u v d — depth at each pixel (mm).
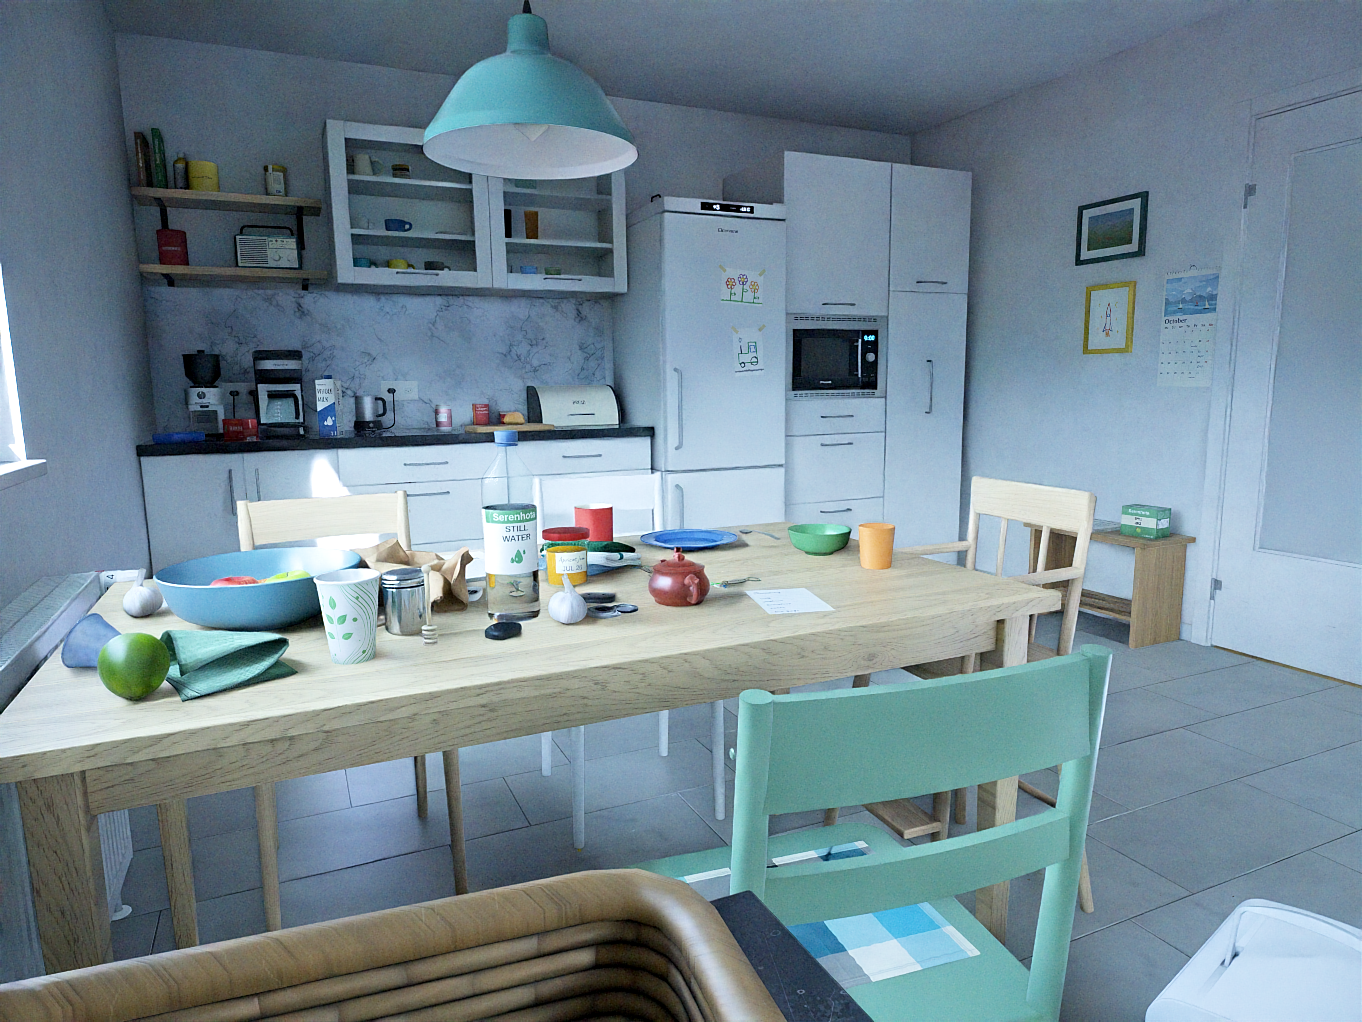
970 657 1603
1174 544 3450
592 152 1492
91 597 1599
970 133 4459
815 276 4038
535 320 4108
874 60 3709
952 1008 881
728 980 180
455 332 3962
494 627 1202
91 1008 180
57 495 1937
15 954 1060
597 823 2155
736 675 1223
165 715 929
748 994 175
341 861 1998
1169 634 3560
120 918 1793
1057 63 3774
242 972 189
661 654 1114
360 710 963
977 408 4563
